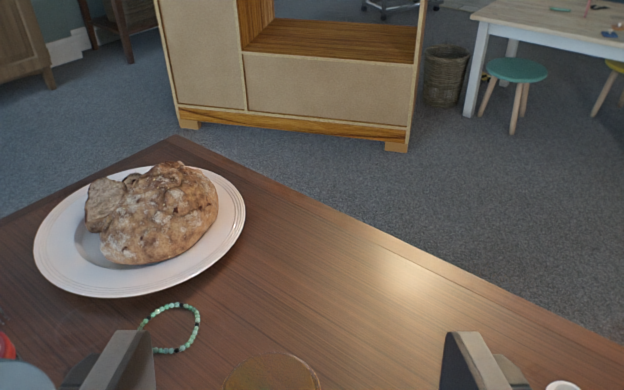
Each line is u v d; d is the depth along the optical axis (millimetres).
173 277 588
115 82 2987
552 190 2044
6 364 291
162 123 2558
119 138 2437
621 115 2568
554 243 1783
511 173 2148
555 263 1701
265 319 561
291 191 760
